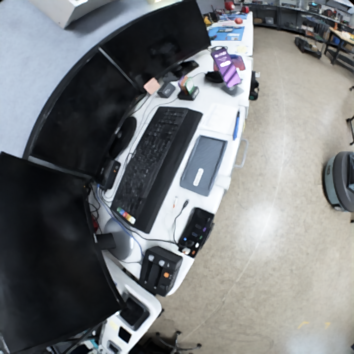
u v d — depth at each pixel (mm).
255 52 1325
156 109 522
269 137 1064
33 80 177
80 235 275
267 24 1150
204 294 957
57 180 291
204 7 581
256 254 889
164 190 398
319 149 770
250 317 661
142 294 305
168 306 1042
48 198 236
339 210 520
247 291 801
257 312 656
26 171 191
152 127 465
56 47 168
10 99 128
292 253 728
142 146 461
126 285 320
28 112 224
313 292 428
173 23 270
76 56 270
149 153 443
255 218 982
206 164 362
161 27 273
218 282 949
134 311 267
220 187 342
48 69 205
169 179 400
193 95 430
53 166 394
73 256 217
